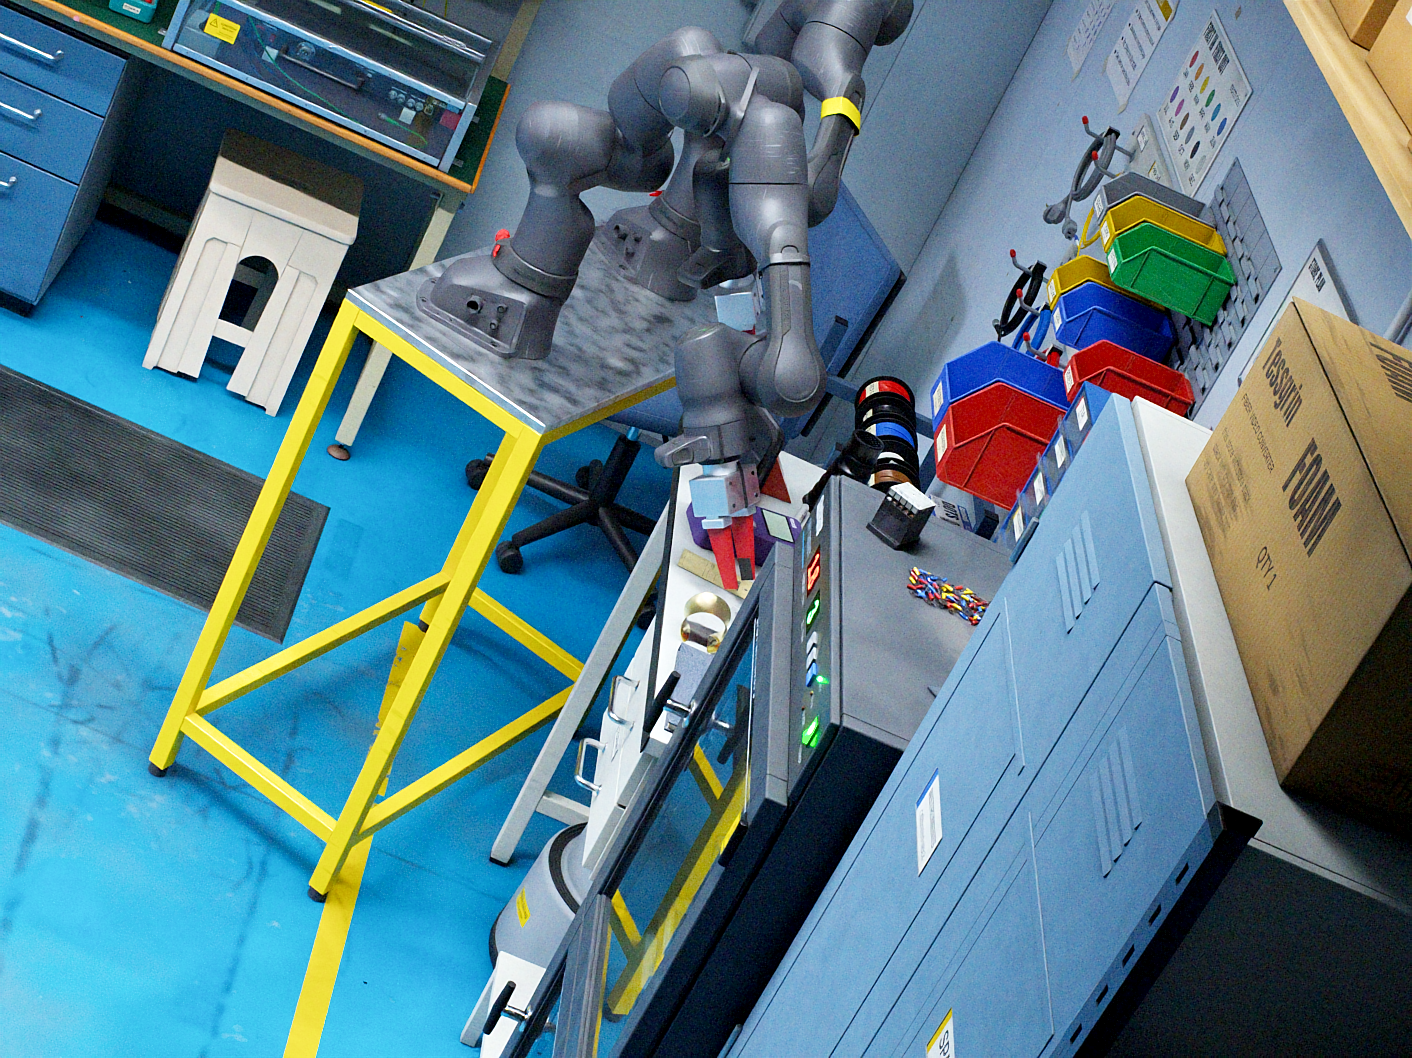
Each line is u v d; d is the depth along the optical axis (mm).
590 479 5923
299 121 5316
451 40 5509
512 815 4689
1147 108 4769
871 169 6090
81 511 5075
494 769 4984
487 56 5530
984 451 4025
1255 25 4327
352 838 4372
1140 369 3919
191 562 5101
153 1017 4012
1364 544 2030
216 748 4435
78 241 5862
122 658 4748
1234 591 2237
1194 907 1908
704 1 5934
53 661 4648
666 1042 2973
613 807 3615
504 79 5909
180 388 5645
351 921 4422
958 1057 2220
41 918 4082
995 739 2488
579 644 5498
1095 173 4633
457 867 4679
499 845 4718
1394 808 2017
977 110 6017
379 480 5696
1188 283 3875
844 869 2800
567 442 6234
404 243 6216
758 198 3739
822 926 2790
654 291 4626
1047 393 4307
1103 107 5079
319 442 5717
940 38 5947
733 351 3784
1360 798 2013
